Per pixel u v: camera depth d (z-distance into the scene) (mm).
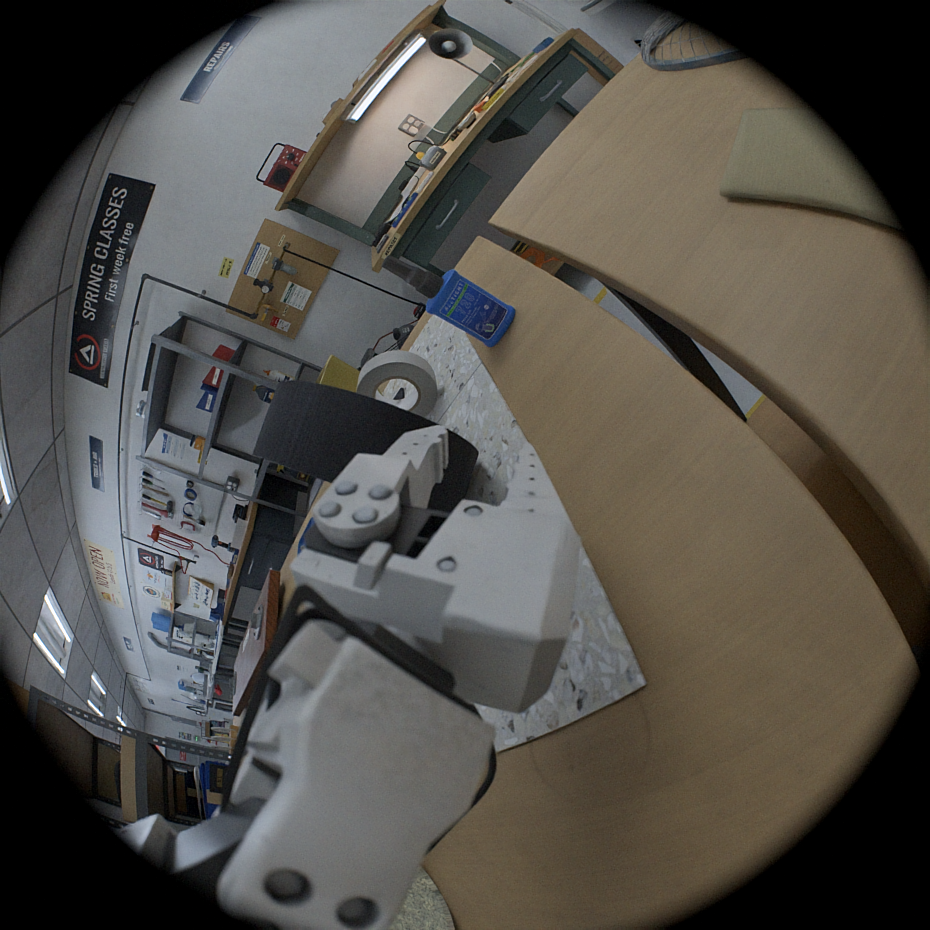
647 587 140
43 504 1707
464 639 71
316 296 1977
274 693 63
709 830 70
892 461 67
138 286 1555
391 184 1614
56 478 1896
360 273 1953
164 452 2338
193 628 3691
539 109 1014
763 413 639
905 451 62
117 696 4088
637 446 167
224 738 878
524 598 74
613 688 132
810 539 90
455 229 1893
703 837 70
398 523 101
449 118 1407
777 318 116
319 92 1177
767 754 72
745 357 128
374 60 968
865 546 387
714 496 128
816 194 88
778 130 97
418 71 1204
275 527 2423
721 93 143
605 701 132
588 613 157
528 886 107
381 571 86
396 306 2136
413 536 96
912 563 62
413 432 162
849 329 86
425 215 1272
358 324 2155
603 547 166
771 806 58
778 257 116
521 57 1191
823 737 58
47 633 1785
